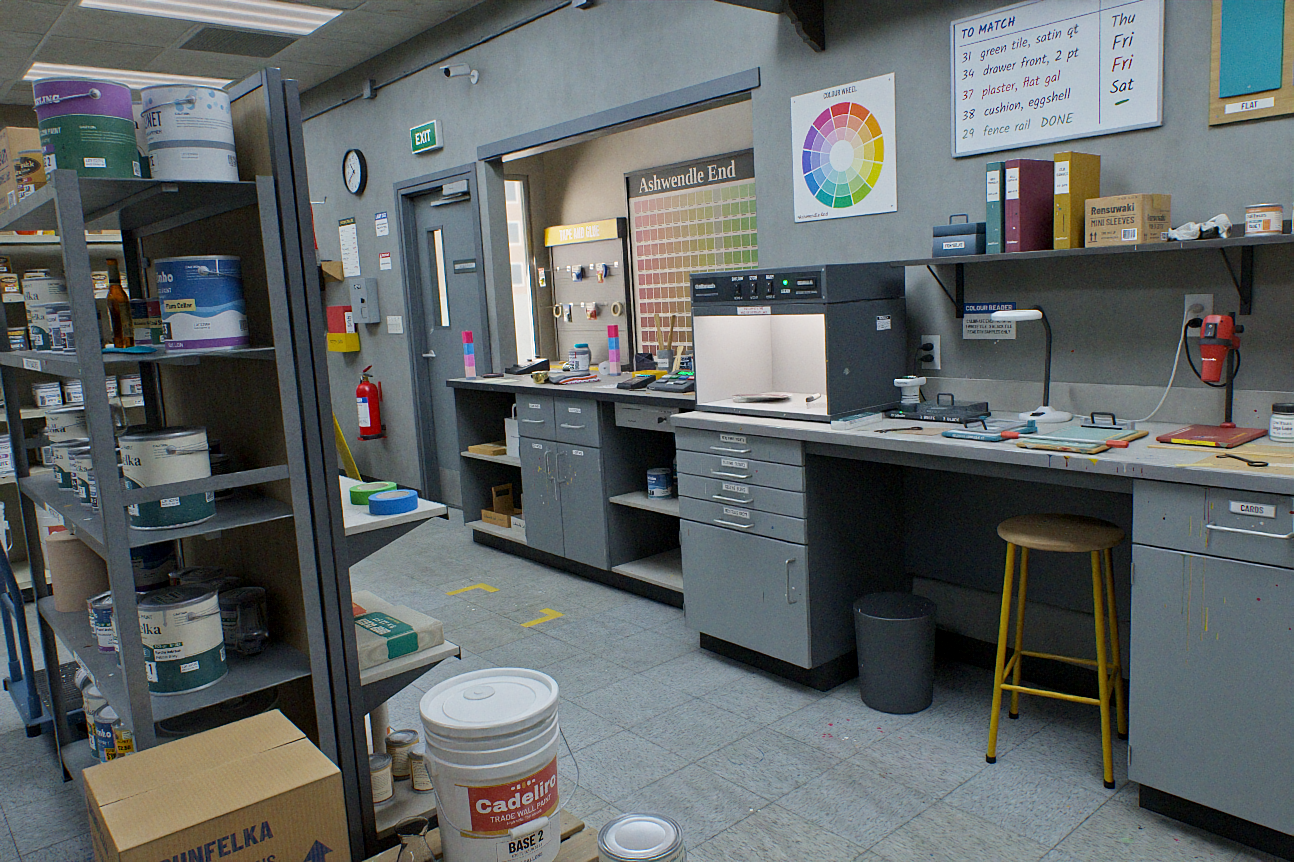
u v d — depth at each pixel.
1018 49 2.873
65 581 2.621
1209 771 2.179
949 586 3.327
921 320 3.266
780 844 2.318
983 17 2.942
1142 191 2.670
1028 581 3.042
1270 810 2.093
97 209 2.259
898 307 3.188
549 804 2.071
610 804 2.541
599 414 4.188
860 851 2.272
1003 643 2.598
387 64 5.888
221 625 2.110
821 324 3.484
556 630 3.863
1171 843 2.235
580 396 4.231
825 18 3.394
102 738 2.560
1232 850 2.196
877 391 3.146
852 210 3.413
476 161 5.268
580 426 4.247
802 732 2.881
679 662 3.466
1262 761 2.091
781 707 3.057
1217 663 2.134
